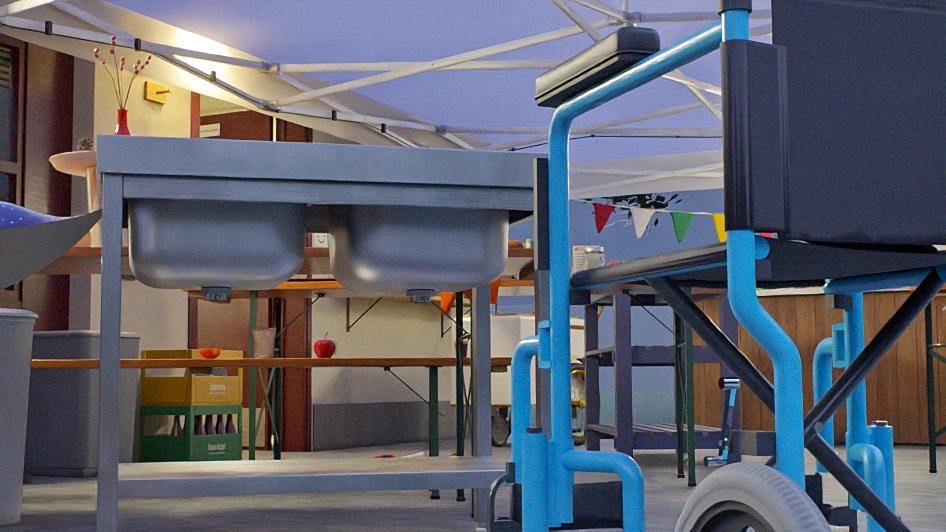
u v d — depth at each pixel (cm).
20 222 273.9
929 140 129.8
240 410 636.7
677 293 145.3
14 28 541.9
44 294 594.2
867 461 163.5
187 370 605.7
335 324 786.2
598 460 154.9
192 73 636.8
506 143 836.3
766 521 115.0
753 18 576.0
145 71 612.9
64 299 605.2
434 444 438.1
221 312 777.6
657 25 825.5
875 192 127.2
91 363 436.6
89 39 571.2
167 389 609.8
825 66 126.8
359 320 810.8
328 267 405.3
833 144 126.2
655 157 996.7
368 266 293.4
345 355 794.6
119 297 266.1
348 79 751.0
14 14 541.2
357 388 805.1
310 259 379.3
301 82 728.0
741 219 120.8
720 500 122.0
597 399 706.1
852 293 175.3
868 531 162.5
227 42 662.8
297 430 752.0
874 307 786.5
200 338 783.8
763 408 811.4
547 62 619.4
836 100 126.7
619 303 596.4
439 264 295.6
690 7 823.1
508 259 383.3
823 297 799.9
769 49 124.1
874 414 781.2
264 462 317.3
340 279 315.2
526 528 157.6
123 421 570.4
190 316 663.8
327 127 750.7
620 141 978.6
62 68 610.8
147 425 632.8
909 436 771.3
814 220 124.9
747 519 120.1
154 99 645.2
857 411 173.9
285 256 287.1
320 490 273.5
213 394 618.6
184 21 627.0
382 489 276.9
